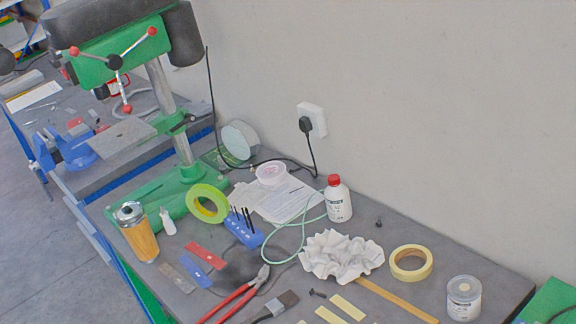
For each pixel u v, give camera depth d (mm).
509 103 975
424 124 1199
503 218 1142
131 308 2458
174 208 1605
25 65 3248
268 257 1395
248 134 1735
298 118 1627
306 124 1505
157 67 1496
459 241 1308
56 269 2816
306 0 1301
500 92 979
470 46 981
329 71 1382
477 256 1235
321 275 1295
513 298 1108
